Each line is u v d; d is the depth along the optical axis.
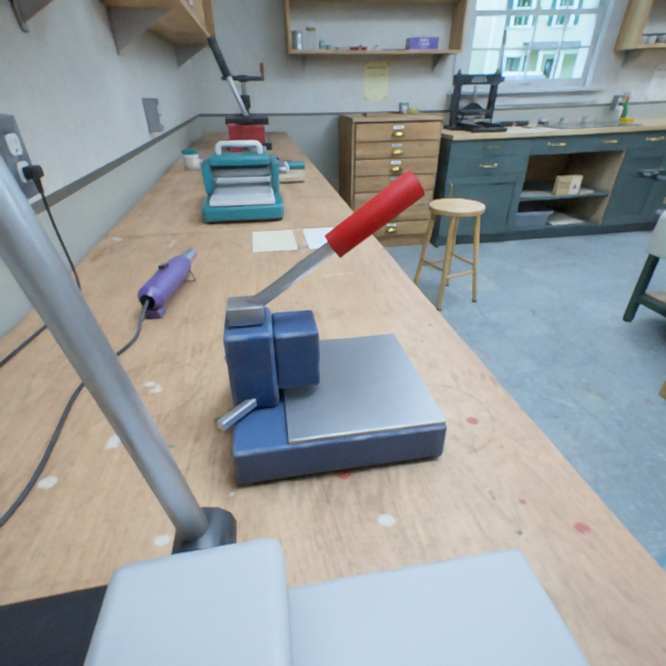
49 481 0.393
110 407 0.174
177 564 0.207
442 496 0.374
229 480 0.390
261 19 3.121
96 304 0.712
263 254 0.924
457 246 3.614
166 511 0.213
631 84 3.819
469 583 0.250
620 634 0.284
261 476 0.377
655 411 1.774
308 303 0.711
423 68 3.458
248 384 0.391
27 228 0.138
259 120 2.421
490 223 3.544
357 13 3.202
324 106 3.467
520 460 0.410
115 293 0.750
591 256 3.360
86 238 0.976
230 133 1.560
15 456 0.421
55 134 0.884
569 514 0.359
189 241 1.004
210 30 2.593
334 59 3.319
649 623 0.290
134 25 1.350
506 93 3.610
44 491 0.384
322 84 3.388
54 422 0.462
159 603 0.192
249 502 0.370
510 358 2.117
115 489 0.384
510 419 0.459
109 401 0.172
